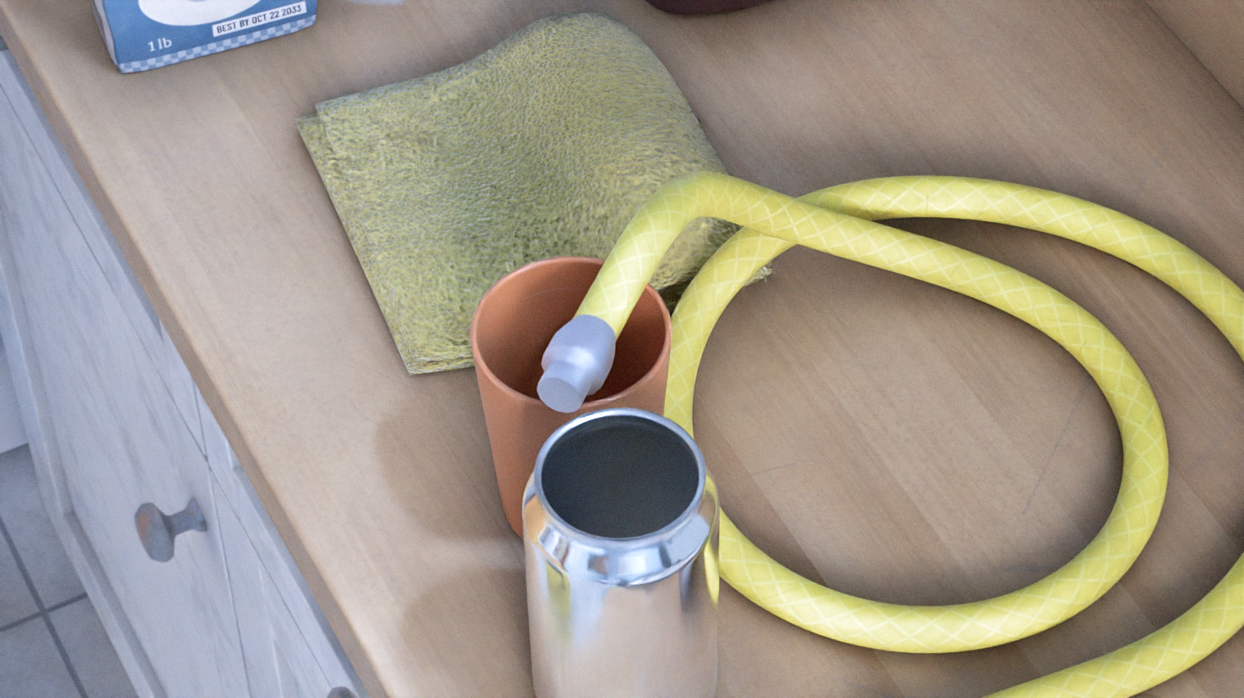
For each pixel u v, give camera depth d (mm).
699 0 1324
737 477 1175
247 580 1429
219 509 1429
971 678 1114
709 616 1054
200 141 1293
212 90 1313
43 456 1986
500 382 1080
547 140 1263
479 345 1102
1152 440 1165
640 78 1281
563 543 1011
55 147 1492
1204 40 1313
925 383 1206
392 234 1241
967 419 1194
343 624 1141
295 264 1247
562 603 1028
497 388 1082
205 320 1227
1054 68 1322
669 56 1327
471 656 1121
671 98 1282
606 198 1239
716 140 1293
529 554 1031
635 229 1106
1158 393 1203
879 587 1141
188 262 1248
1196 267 1223
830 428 1191
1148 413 1174
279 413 1196
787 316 1229
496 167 1265
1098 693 1093
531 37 1297
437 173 1265
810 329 1224
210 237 1257
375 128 1282
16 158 1617
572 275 1124
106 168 1283
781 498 1169
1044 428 1191
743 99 1309
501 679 1114
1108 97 1310
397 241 1239
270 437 1188
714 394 1202
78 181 1477
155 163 1284
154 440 1588
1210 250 1252
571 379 1053
